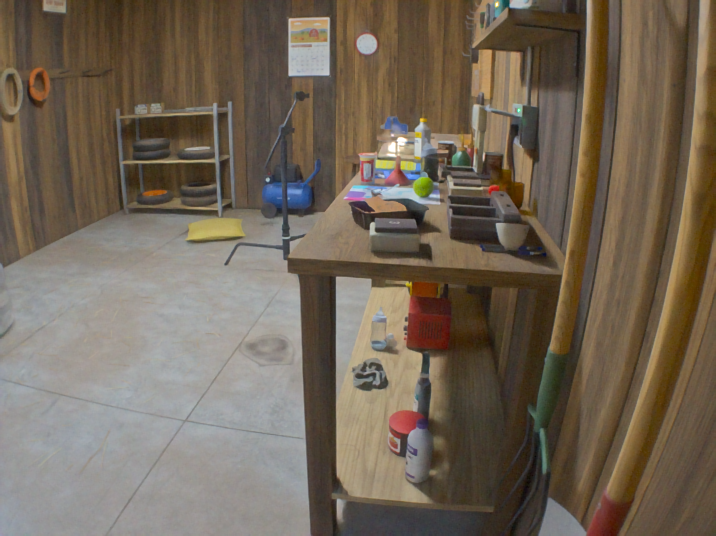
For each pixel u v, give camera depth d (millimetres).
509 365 1711
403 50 4368
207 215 4868
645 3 624
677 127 562
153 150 4722
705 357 472
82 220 4457
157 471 1594
